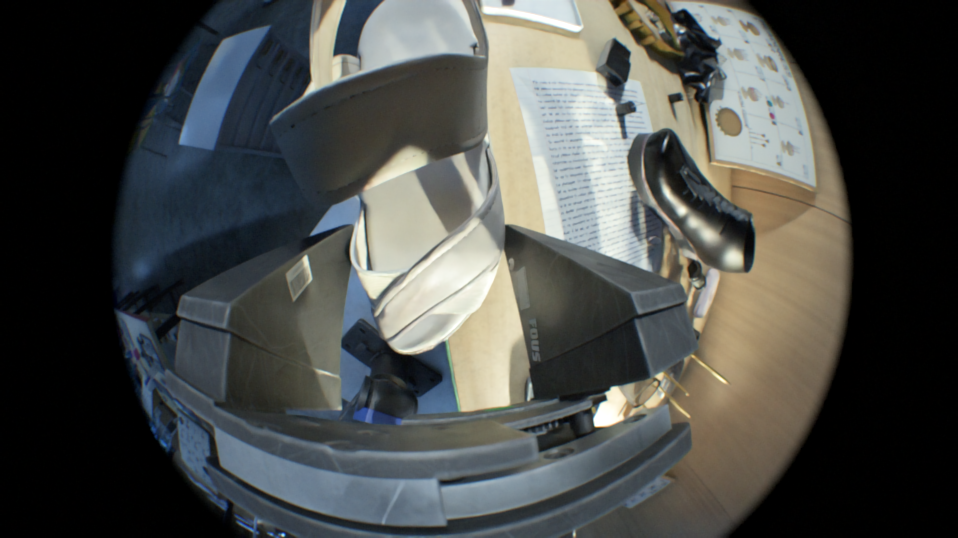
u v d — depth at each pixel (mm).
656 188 218
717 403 324
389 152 55
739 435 189
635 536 321
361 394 229
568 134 218
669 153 182
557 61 190
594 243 263
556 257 74
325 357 66
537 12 160
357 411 221
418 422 58
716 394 339
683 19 129
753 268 277
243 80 278
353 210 287
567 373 66
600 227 258
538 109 205
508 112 201
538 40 178
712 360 387
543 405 67
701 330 434
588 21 172
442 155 69
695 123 247
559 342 71
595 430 52
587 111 214
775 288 203
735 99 163
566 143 221
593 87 205
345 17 598
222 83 220
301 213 900
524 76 191
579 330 61
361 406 222
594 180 240
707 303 348
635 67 203
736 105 168
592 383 53
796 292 133
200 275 761
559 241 89
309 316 59
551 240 90
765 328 222
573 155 226
